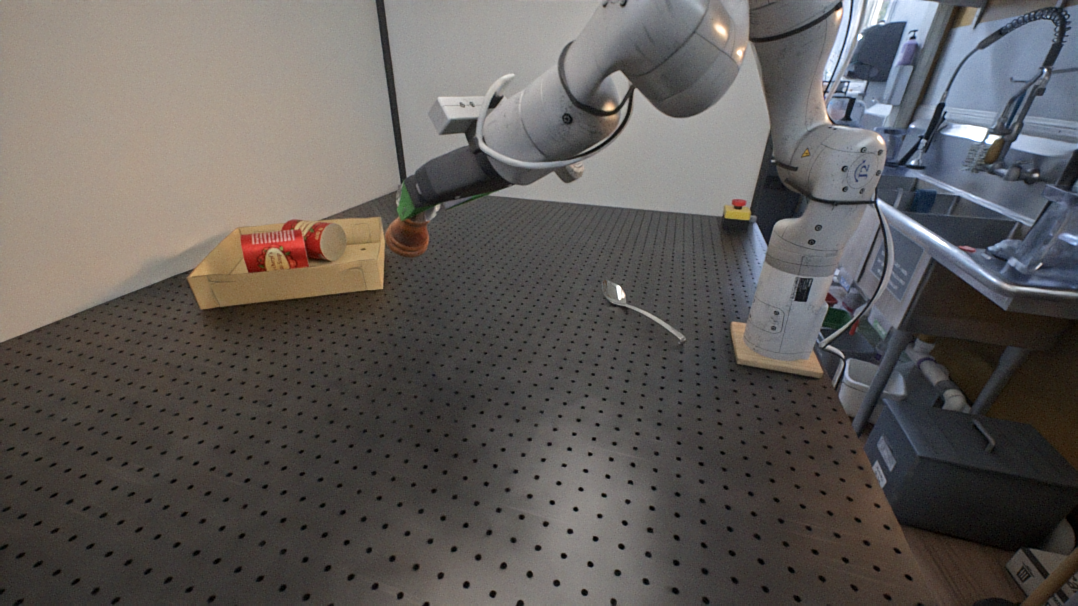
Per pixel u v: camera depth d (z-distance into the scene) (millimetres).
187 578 375
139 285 871
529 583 374
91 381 611
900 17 2930
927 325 1431
